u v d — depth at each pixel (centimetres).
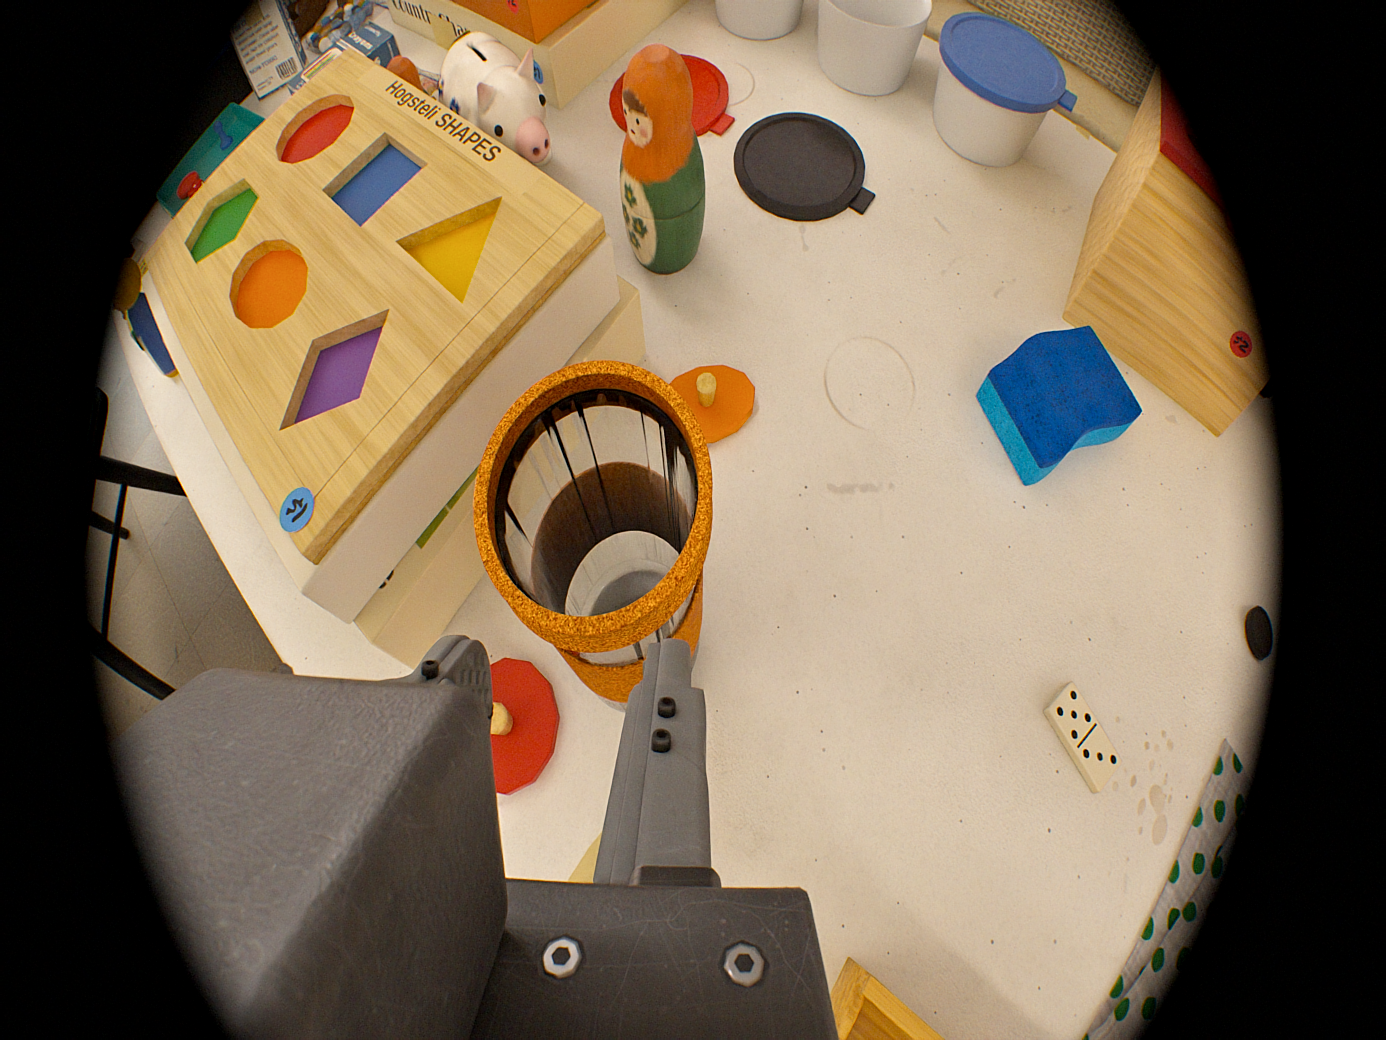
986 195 43.6
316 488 24.0
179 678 107.4
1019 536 33.2
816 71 49.9
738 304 40.0
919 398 36.9
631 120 32.5
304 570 24.0
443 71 40.0
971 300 39.7
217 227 32.2
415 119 33.1
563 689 31.0
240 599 113.4
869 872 27.3
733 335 39.1
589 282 30.6
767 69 50.1
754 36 51.5
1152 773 28.0
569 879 27.7
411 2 52.3
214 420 27.2
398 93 34.3
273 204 31.3
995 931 26.0
